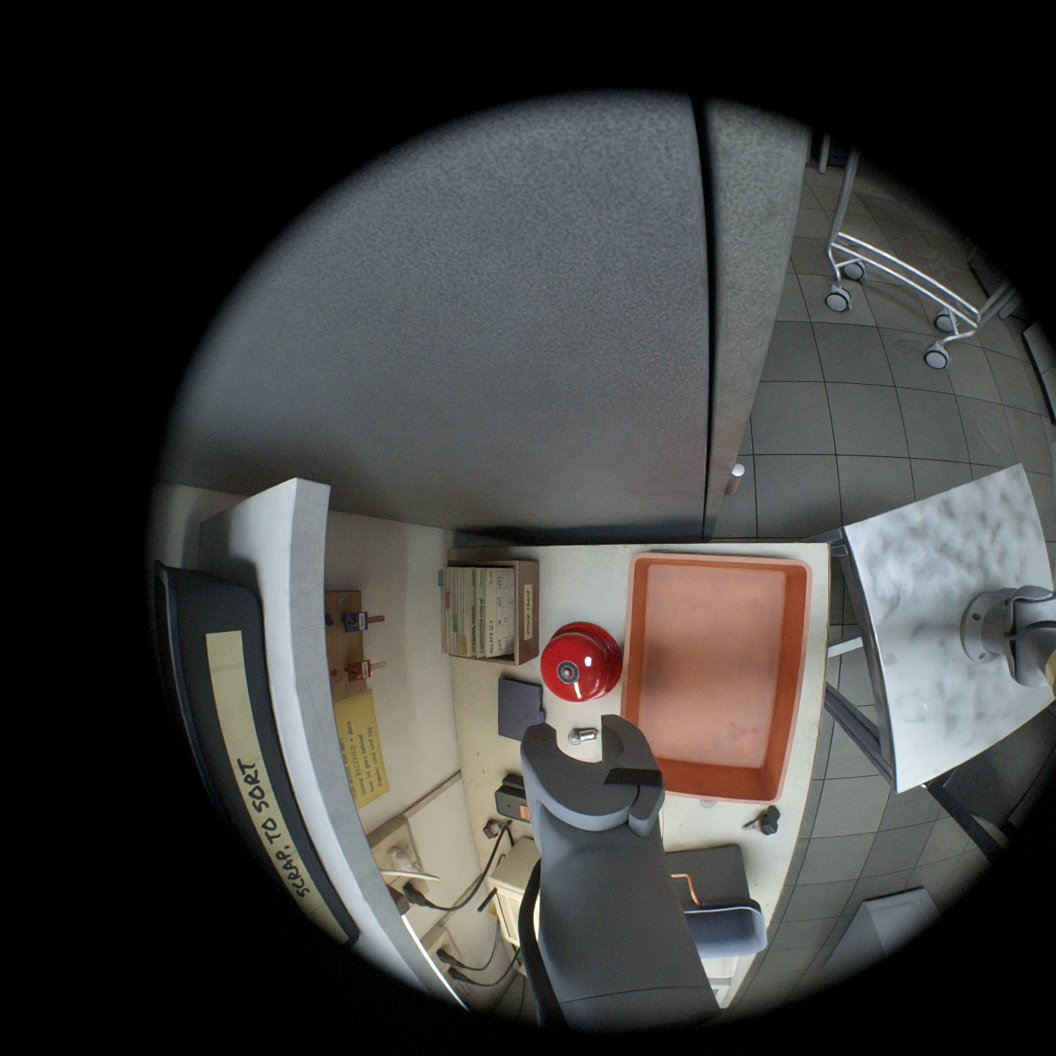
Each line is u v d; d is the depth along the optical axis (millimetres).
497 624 424
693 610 416
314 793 94
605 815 127
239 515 120
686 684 414
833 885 963
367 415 113
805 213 1106
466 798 498
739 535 1170
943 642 325
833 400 1094
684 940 74
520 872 373
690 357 91
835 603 1074
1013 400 849
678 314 72
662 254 53
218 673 76
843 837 986
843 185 554
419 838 383
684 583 421
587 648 399
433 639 488
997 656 287
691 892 282
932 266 929
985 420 907
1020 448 850
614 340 83
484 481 229
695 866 359
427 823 409
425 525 446
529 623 443
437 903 366
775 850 370
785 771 313
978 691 302
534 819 163
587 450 173
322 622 113
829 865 984
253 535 111
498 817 481
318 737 102
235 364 55
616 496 284
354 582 350
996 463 896
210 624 75
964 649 312
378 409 110
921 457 999
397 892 155
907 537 345
